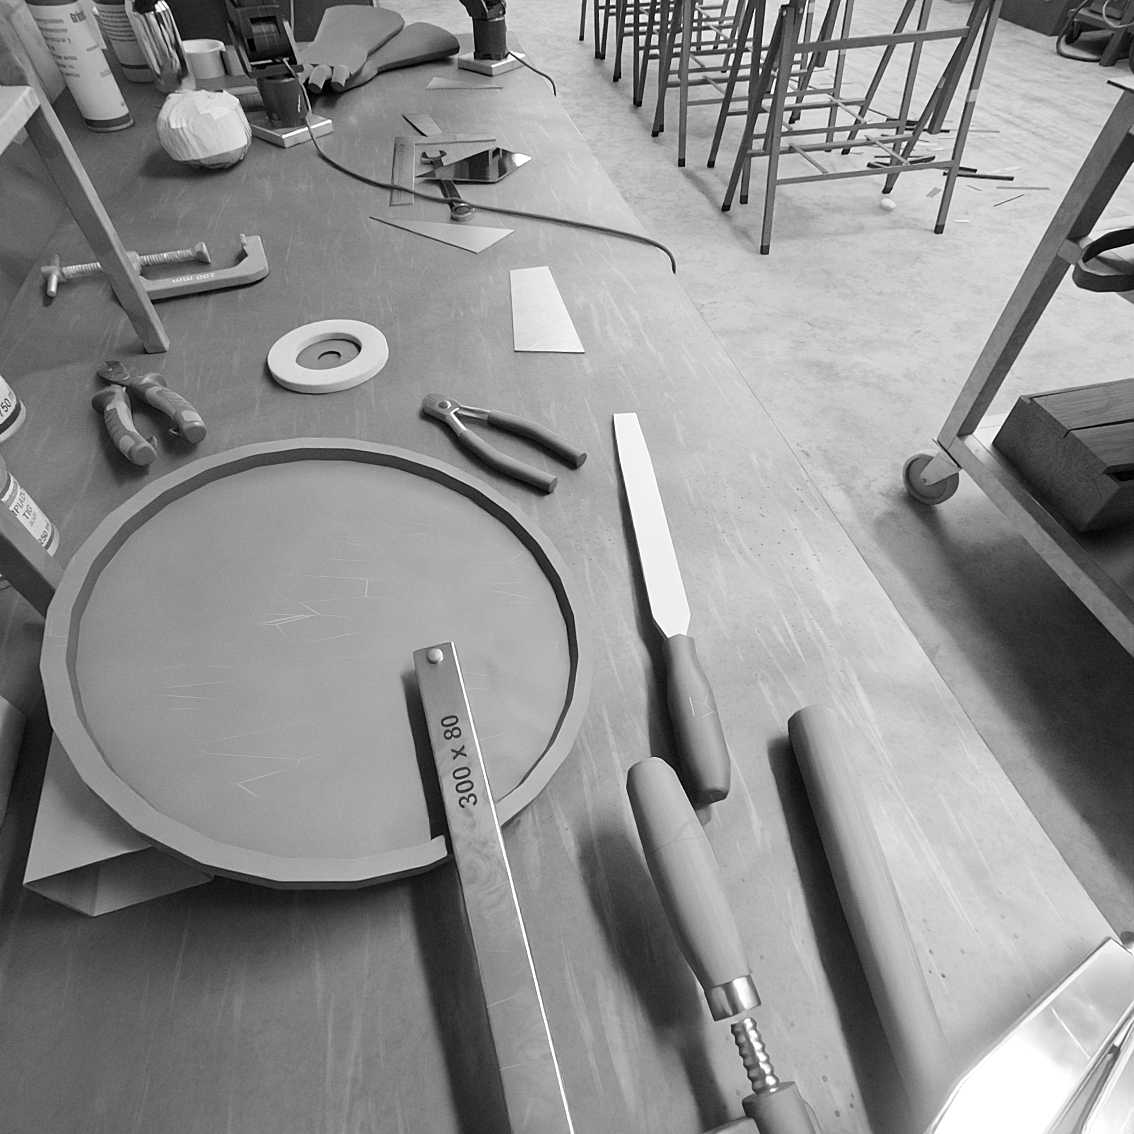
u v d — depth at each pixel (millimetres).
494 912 316
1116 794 1315
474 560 470
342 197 933
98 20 1260
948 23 4933
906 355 2276
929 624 1572
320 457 483
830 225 2906
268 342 702
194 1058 316
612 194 934
